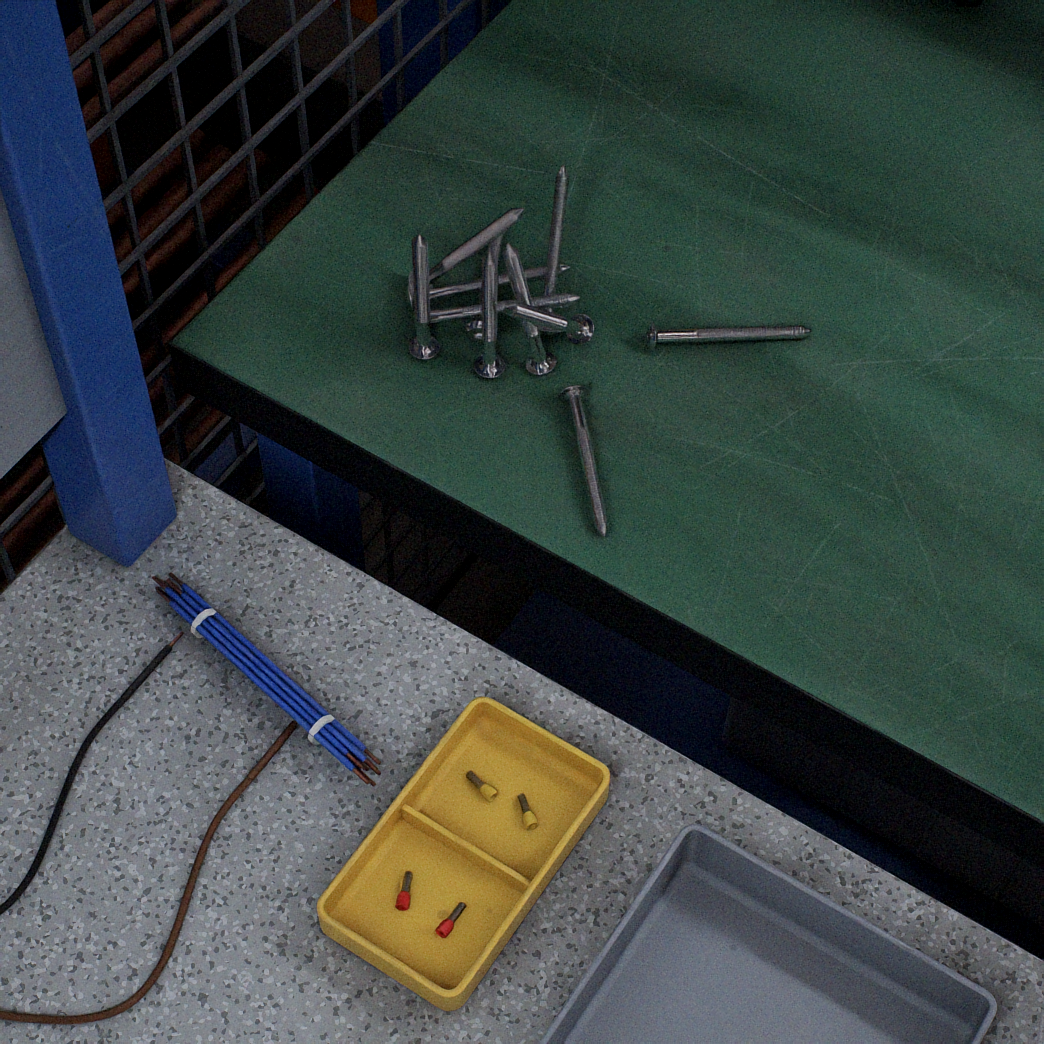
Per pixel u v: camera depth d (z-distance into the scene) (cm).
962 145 107.6
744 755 157.5
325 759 87.1
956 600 90.1
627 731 88.2
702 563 91.1
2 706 88.5
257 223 115.4
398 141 107.2
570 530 92.1
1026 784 84.6
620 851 84.7
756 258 102.4
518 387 97.1
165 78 222.7
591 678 162.8
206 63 215.7
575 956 81.9
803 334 98.8
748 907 82.8
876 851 153.9
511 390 97.0
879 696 87.1
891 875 84.2
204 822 85.2
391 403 96.5
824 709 87.4
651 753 87.5
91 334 80.0
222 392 99.2
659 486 93.7
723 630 89.0
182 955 81.6
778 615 89.5
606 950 77.9
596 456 94.7
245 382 97.3
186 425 198.4
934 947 82.3
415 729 88.1
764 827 85.5
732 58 111.5
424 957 81.3
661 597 90.0
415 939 81.8
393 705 88.8
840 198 105.1
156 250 192.6
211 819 85.3
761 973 81.1
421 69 153.8
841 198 105.1
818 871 84.3
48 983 80.8
